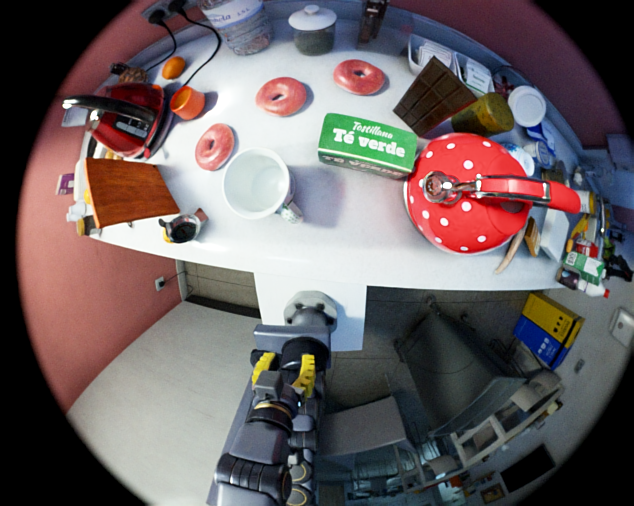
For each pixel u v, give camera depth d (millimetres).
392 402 1187
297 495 107
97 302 427
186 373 606
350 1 167
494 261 364
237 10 111
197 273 1279
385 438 896
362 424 1084
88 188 110
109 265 539
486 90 223
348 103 287
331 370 1511
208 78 255
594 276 206
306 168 315
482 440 918
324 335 386
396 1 146
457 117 269
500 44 139
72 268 274
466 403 568
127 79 146
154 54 178
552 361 805
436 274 365
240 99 276
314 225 338
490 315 1445
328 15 161
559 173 240
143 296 811
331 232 342
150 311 864
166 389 469
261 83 270
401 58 258
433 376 875
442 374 826
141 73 178
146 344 643
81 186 220
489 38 142
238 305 1303
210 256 347
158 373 523
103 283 487
